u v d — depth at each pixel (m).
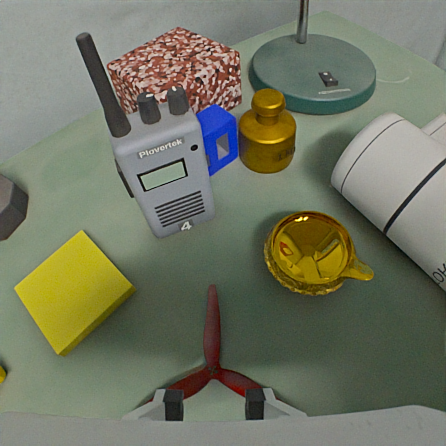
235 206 0.288
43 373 0.222
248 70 0.393
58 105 0.380
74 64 0.357
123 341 0.233
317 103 0.327
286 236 0.248
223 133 0.276
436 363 0.208
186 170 0.216
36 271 0.256
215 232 0.276
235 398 0.209
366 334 0.224
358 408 0.199
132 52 0.318
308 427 0.118
